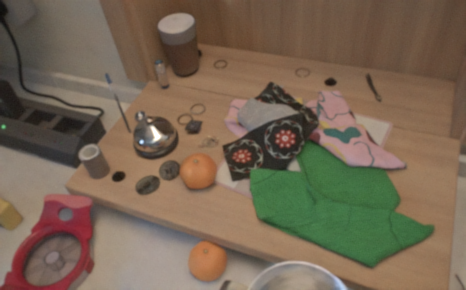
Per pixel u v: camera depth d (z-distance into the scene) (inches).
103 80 36.74
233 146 27.50
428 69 29.85
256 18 32.66
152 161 27.67
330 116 27.63
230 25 34.20
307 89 30.74
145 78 33.25
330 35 31.08
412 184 23.89
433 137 26.10
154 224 27.58
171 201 25.19
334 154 25.34
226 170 26.28
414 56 29.55
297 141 25.66
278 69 32.82
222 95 31.48
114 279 25.19
